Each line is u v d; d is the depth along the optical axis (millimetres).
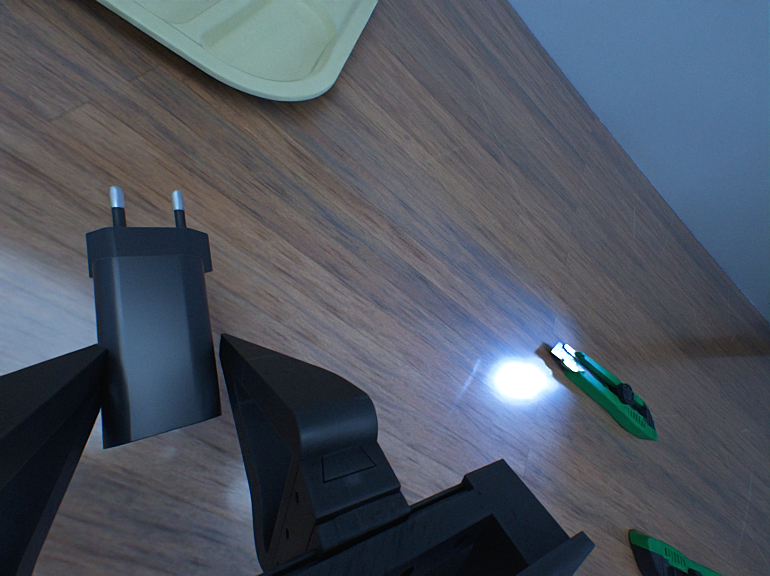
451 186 323
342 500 63
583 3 479
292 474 70
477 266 311
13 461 57
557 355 320
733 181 576
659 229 587
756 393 600
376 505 65
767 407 607
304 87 234
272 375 88
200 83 219
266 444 98
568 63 538
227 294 192
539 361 320
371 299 242
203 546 158
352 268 240
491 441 263
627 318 437
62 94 179
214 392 107
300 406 72
